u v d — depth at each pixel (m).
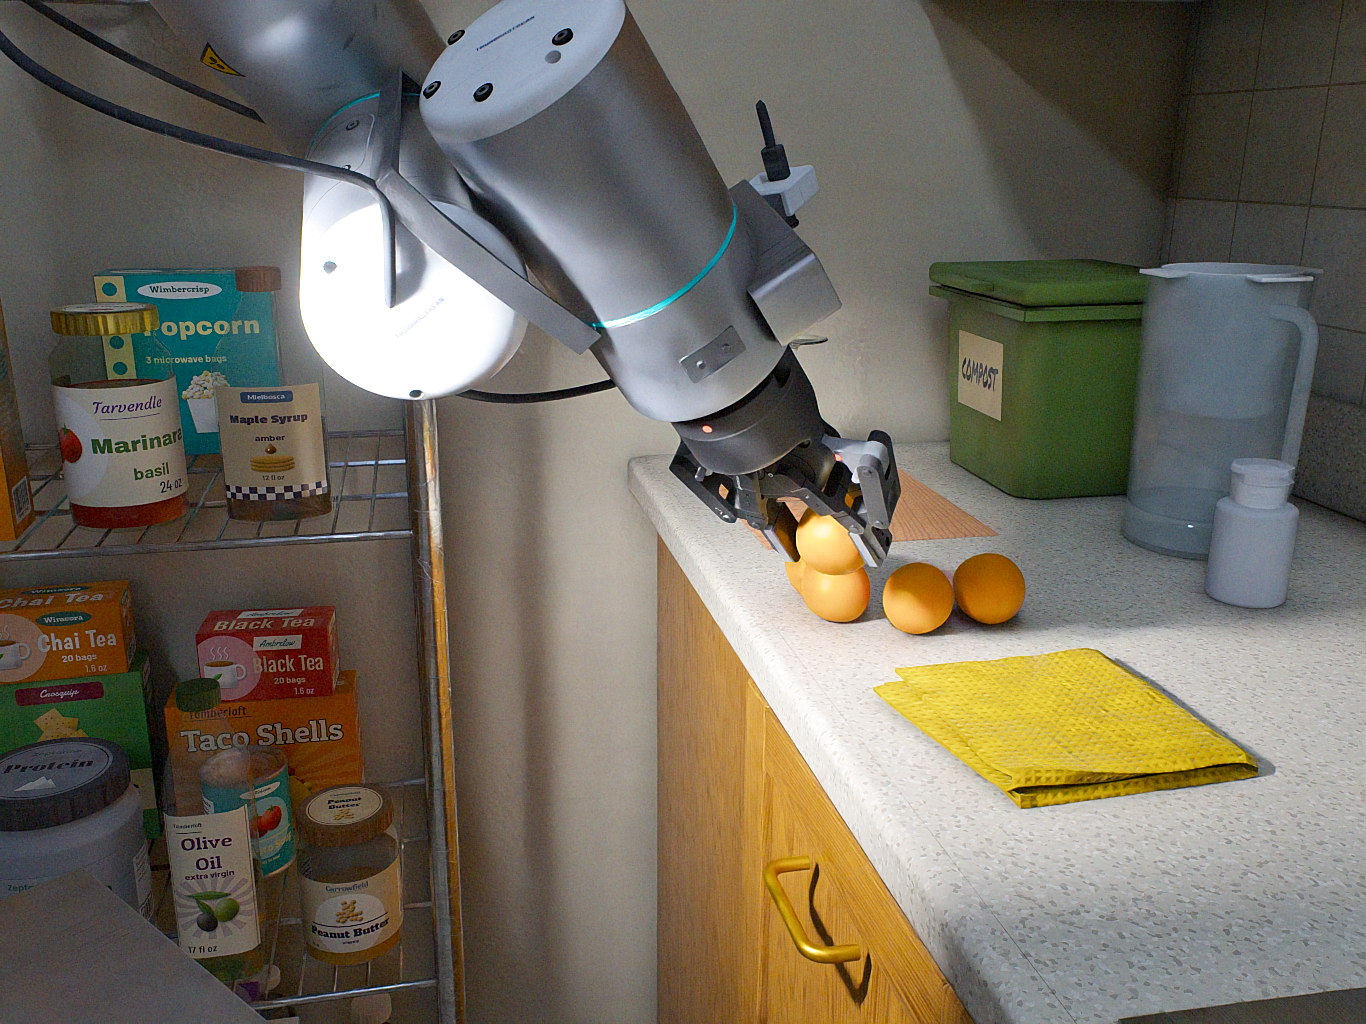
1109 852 0.610
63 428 0.931
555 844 1.500
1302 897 0.576
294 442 0.955
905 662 0.830
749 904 0.992
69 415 0.923
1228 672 0.818
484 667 1.416
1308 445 1.198
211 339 1.160
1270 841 0.621
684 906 1.372
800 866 0.818
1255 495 0.917
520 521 1.375
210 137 0.488
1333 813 0.648
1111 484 1.215
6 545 1.273
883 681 0.801
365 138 0.562
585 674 1.444
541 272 0.559
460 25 1.218
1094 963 0.528
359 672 1.387
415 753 1.429
